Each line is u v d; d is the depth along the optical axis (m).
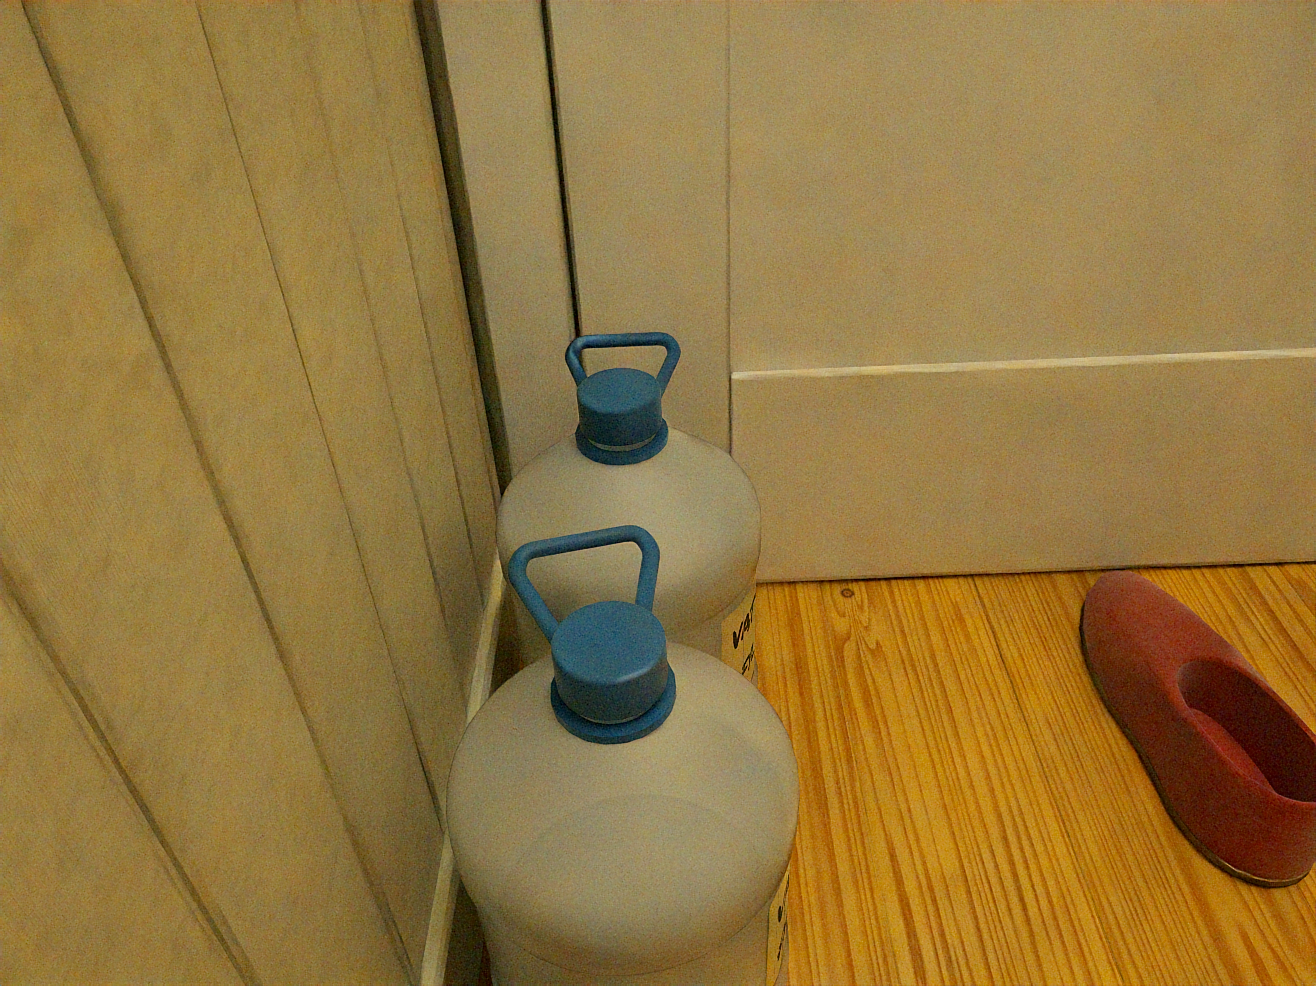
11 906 0.219
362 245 0.491
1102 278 0.730
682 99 0.639
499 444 0.819
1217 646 0.736
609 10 0.607
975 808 0.714
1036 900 0.658
